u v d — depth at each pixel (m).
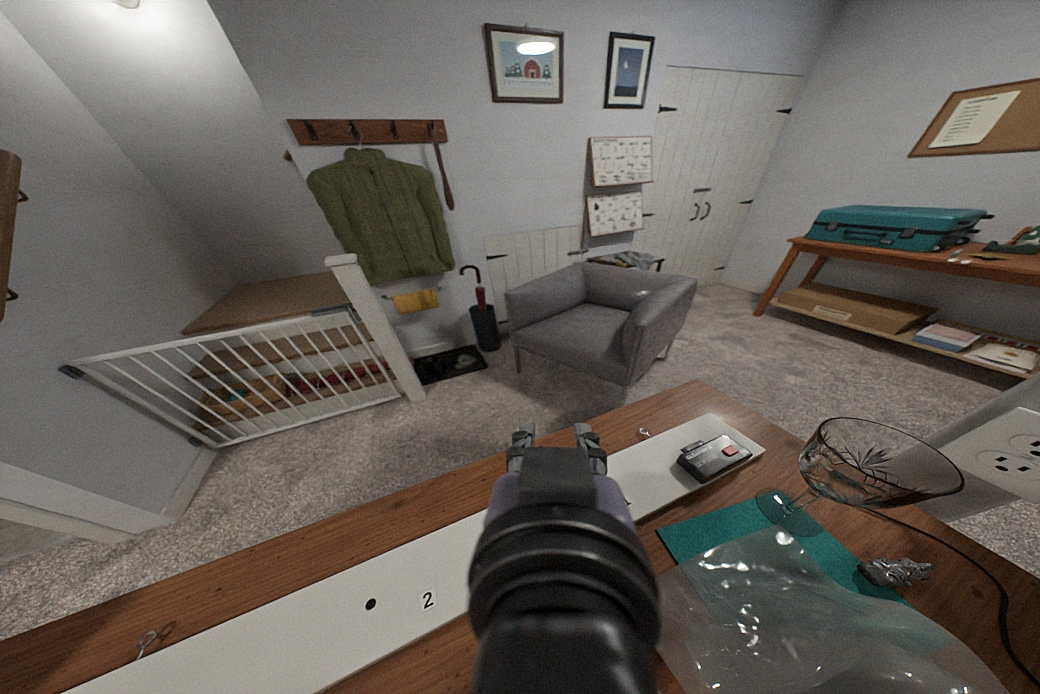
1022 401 0.300
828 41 1.774
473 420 1.465
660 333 1.230
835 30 1.735
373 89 1.151
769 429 0.457
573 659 0.073
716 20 1.481
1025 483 0.279
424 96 1.222
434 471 1.219
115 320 1.179
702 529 0.335
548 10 1.210
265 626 0.273
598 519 0.107
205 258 1.892
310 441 1.404
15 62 1.210
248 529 1.052
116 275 1.260
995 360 1.404
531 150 1.512
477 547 0.110
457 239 1.643
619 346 1.299
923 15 1.475
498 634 0.080
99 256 1.221
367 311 1.195
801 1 1.588
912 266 1.491
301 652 0.256
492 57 1.217
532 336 1.483
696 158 1.941
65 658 0.272
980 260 1.316
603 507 0.124
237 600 0.303
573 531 0.103
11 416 0.802
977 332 1.598
